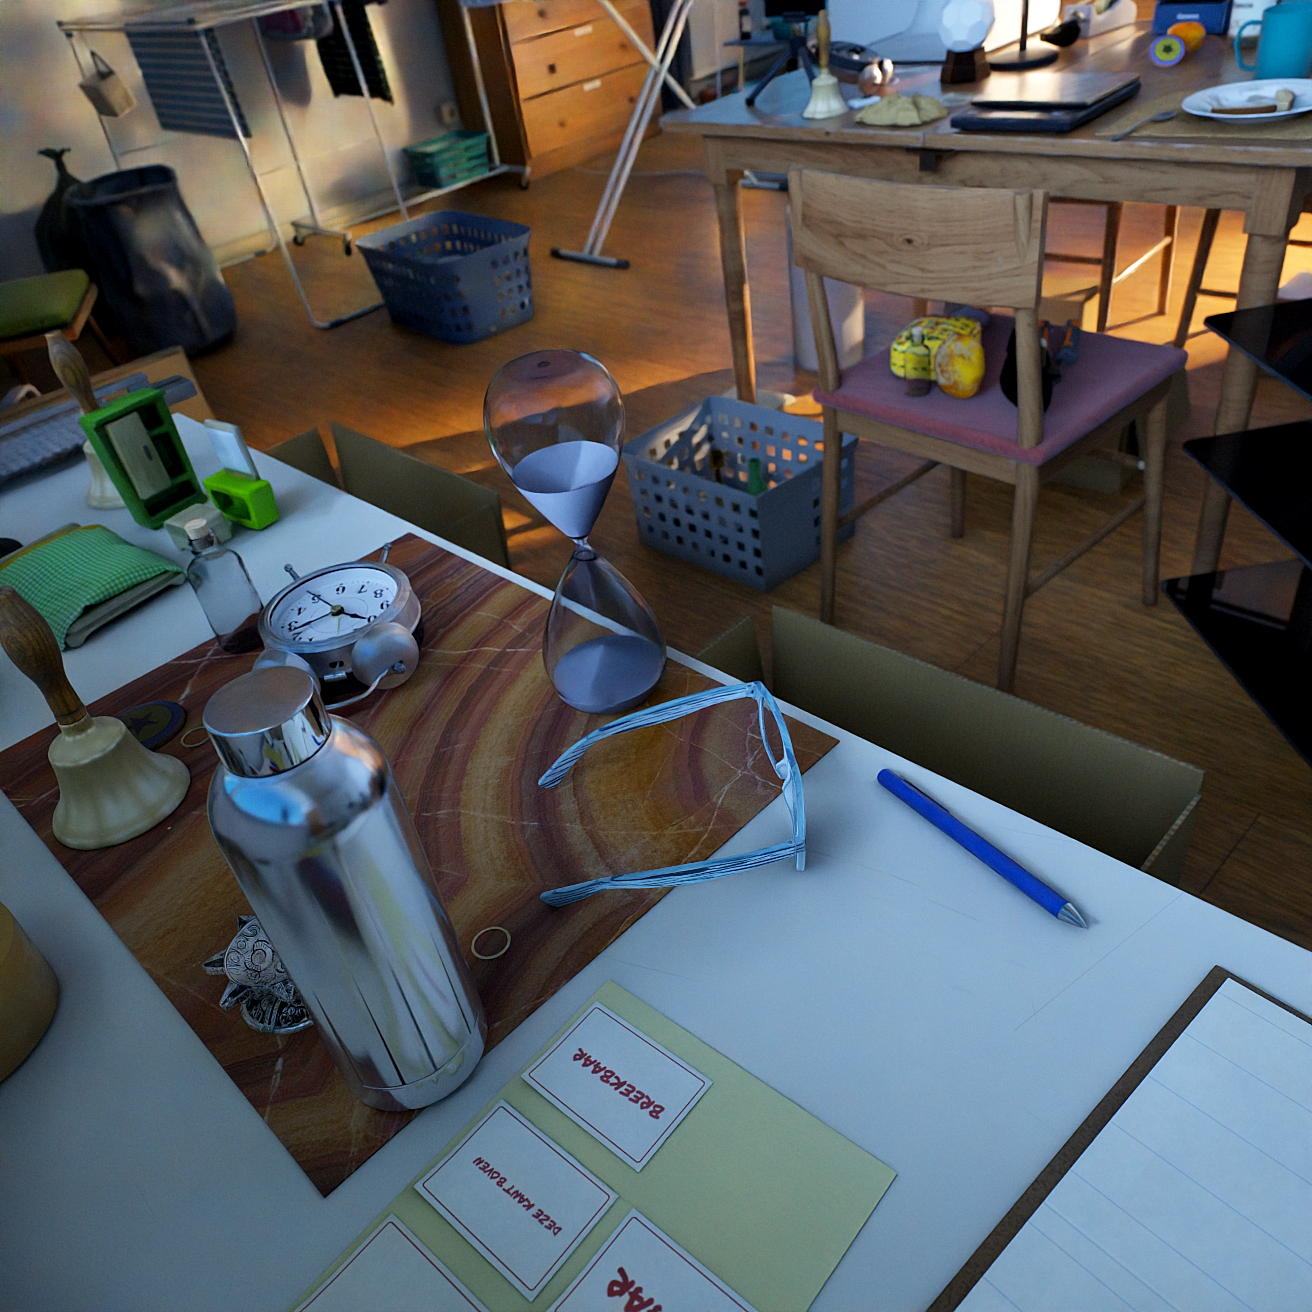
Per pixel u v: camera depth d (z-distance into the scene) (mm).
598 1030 511
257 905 414
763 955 534
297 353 3643
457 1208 452
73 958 597
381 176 5046
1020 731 1060
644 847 600
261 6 3374
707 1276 418
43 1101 526
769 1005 511
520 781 658
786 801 591
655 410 2885
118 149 4269
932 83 2060
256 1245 455
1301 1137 428
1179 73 1839
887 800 605
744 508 2040
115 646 851
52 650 622
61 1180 492
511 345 3427
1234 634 1726
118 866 648
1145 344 1711
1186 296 2507
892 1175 439
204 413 1792
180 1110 511
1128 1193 419
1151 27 2172
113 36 4135
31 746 757
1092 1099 454
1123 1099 450
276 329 3878
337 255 4558
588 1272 425
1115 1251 404
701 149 5168
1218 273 3080
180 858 646
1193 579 1855
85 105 4146
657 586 2201
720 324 3320
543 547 2390
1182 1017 475
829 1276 413
